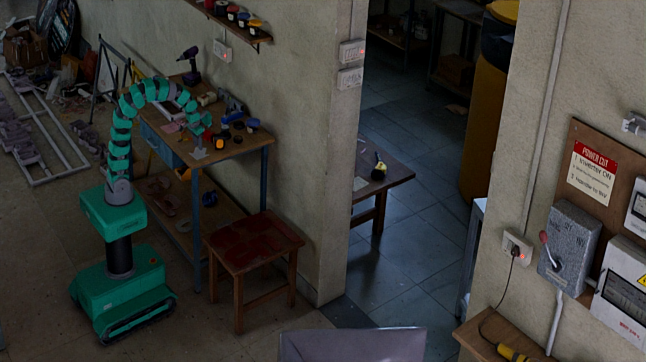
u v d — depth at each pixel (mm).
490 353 2815
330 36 3576
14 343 3693
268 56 4085
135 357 3735
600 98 2418
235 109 4426
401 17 7954
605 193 2459
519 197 2810
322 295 4232
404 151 6017
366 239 4889
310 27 3696
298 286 4348
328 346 2901
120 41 5947
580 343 2710
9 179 5016
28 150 5283
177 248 4574
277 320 4113
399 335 2985
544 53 2568
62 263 4306
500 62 4862
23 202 4797
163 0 5079
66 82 6318
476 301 3133
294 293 4190
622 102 2351
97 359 3686
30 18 7787
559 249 2564
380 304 4332
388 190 5460
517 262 2890
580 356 2722
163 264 4022
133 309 3838
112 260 3819
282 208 4321
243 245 3940
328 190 3929
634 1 2235
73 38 7023
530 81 2646
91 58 6673
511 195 2842
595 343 2651
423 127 6442
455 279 4616
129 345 3803
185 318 4037
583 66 2446
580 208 2561
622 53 2312
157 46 5331
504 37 4820
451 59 6999
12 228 4536
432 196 5455
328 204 3972
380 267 4642
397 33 7798
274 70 4064
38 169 5173
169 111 4332
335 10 3498
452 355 4020
